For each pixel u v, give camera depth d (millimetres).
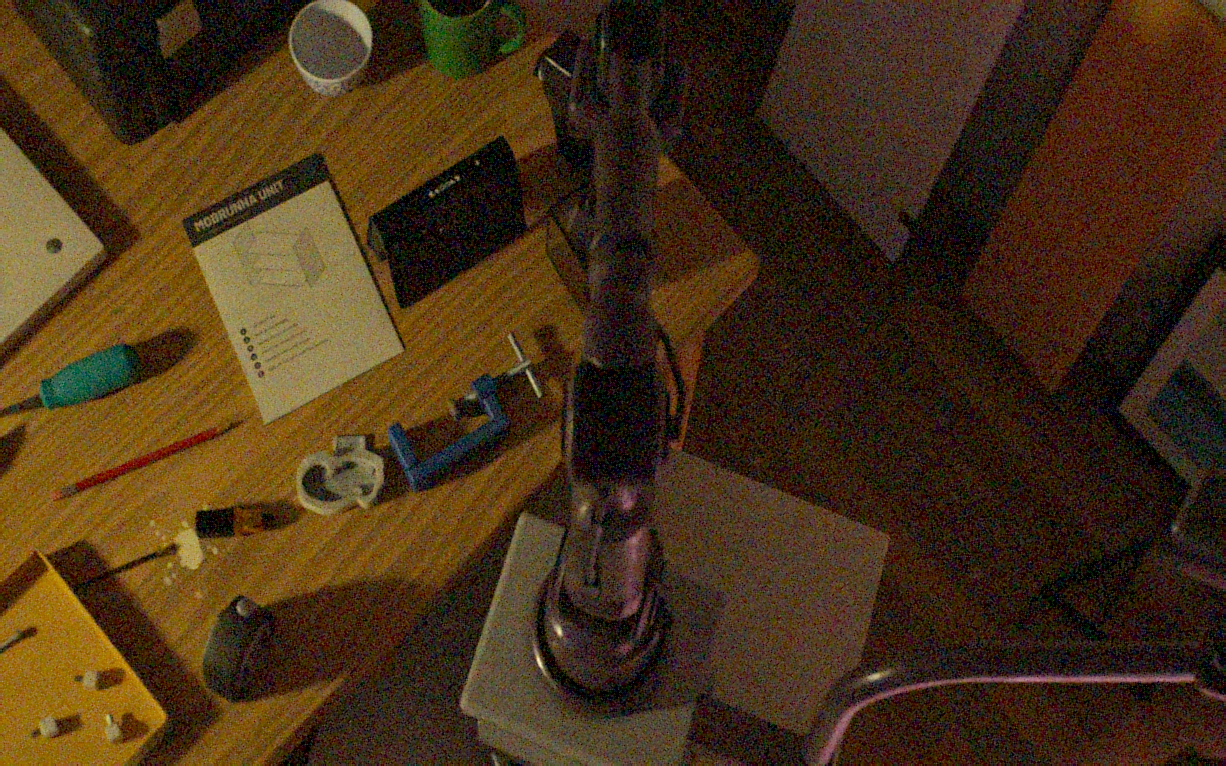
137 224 1765
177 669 1608
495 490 1686
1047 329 2542
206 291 1743
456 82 1845
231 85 1828
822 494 2528
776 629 1802
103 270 1745
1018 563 2507
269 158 1800
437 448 1698
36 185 1754
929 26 2407
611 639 1490
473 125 1827
